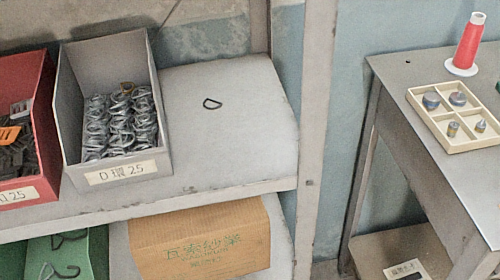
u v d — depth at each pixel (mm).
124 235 984
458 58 790
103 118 661
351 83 928
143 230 774
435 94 728
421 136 701
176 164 629
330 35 436
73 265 927
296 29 802
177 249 776
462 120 697
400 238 1329
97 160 563
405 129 786
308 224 696
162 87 751
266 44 795
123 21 724
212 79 758
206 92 735
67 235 987
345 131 1040
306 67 462
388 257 1289
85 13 699
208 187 598
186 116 697
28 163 601
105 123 674
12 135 624
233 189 600
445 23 848
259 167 617
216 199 610
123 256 948
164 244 757
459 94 731
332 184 1190
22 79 682
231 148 644
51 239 974
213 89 739
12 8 666
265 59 790
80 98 709
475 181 636
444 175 647
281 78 884
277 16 774
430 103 722
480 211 600
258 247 834
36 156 612
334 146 1074
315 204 658
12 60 653
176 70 783
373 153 1059
